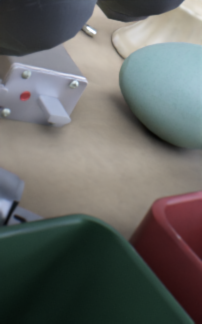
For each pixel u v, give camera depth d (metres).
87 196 0.300
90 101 0.387
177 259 0.210
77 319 0.201
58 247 0.194
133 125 0.389
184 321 0.179
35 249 0.185
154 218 0.218
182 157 0.386
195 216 0.251
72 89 0.333
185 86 0.363
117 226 0.292
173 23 0.474
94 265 0.199
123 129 0.378
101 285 0.197
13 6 0.056
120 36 0.490
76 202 0.292
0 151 0.295
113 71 0.445
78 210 0.287
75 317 0.202
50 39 0.059
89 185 0.309
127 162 0.347
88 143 0.343
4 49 0.064
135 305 0.189
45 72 0.319
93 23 0.508
